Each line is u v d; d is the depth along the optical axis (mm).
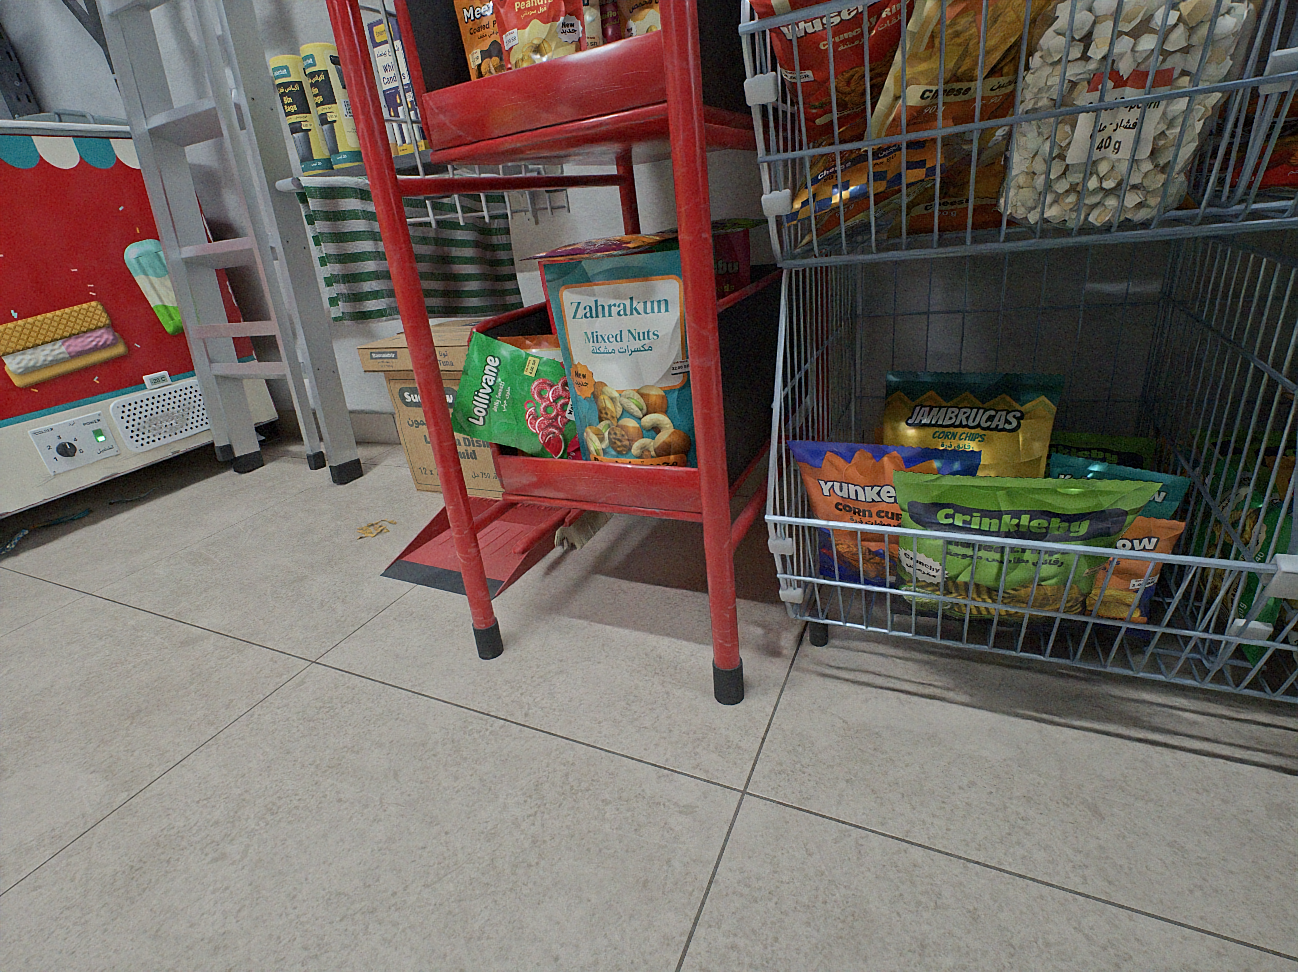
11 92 1708
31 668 903
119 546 1279
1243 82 376
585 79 538
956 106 481
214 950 498
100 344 1373
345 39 558
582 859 531
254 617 958
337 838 579
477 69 631
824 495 649
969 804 534
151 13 1466
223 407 1556
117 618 1007
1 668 913
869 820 532
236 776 664
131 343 1424
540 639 820
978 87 427
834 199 535
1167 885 457
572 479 713
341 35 557
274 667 834
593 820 564
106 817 635
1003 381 740
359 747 681
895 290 949
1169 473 725
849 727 625
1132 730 582
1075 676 650
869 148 478
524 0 564
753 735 631
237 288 1735
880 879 486
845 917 463
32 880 577
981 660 688
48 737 759
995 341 991
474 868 535
